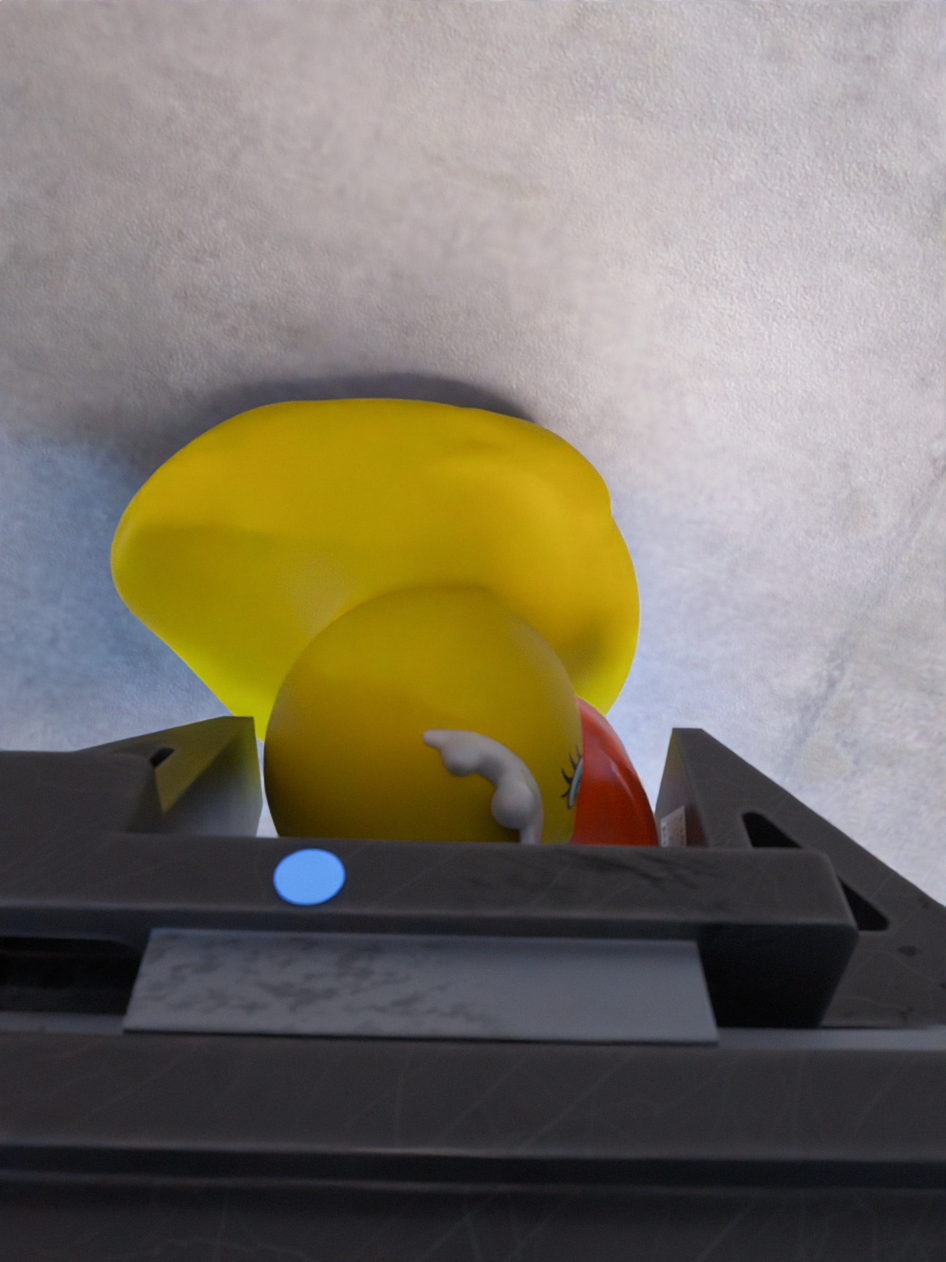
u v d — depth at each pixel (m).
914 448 0.177
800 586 0.188
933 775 0.212
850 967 0.096
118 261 0.151
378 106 0.145
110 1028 0.070
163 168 0.146
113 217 0.148
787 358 0.167
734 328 0.164
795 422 0.173
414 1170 0.057
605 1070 0.060
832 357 0.168
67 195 0.146
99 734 0.189
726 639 0.192
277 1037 0.065
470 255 0.155
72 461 0.165
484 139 0.148
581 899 0.071
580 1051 0.061
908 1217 0.057
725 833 0.112
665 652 0.192
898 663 0.198
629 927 0.070
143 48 0.139
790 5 0.143
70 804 0.077
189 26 0.138
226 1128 0.056
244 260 0.153
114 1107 0.057
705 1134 0.057
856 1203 0.057
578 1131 0.057
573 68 0.145
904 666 0.198
